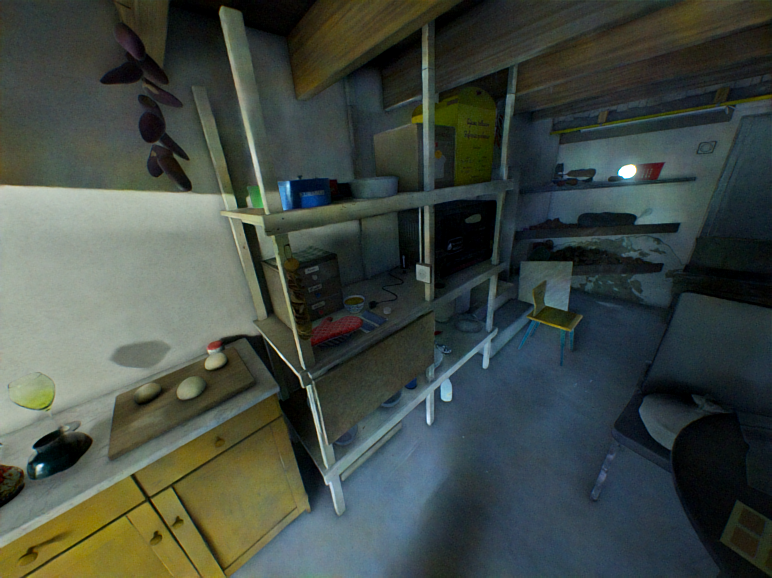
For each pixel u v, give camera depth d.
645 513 1.173
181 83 0.946
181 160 0.996
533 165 2.653
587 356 2.158
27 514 0.620
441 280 1.602
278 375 1.455
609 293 3.049
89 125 0.828
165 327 1.085
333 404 0.974
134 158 0.912
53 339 0.883
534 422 1.643
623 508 1.197
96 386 0.984
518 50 0.972
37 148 0.772
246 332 1.315
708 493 0.630
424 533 1.177
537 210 3.016
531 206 2.868
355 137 1.430
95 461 0.736
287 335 1.155
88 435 0.765
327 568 1.097
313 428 1.327
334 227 1.513
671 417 0.975
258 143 0.667
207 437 0.852
